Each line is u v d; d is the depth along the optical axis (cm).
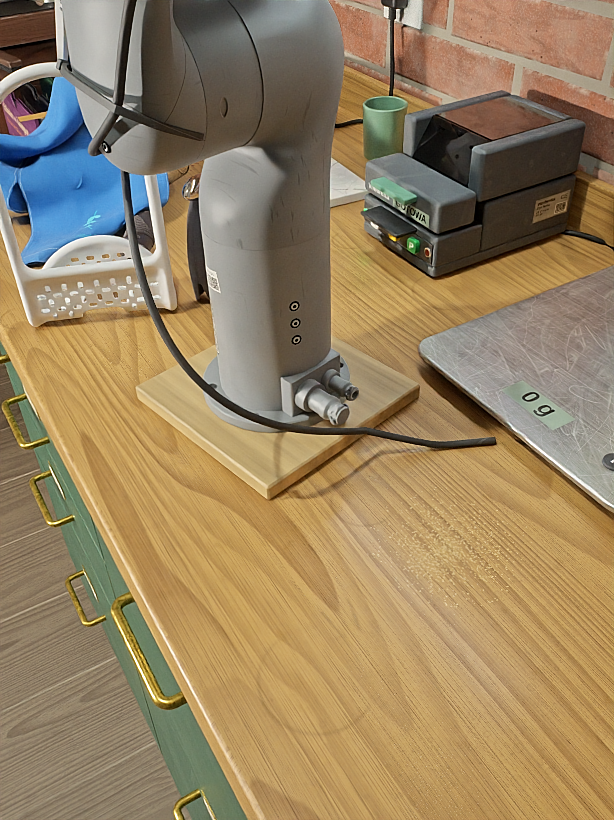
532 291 80.9
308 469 61.0
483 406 64.0
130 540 56.7
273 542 56.2
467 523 57.0
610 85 81.6
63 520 113.9
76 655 152.9
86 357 74.4
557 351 69.1
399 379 67.9
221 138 46.9
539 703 46.1
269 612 51.6
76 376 72.2
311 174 52.4
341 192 97.8
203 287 78.6
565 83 86.7
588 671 47.6
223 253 55.6
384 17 110.0
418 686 47.2
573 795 42.0
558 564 53.9
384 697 46.7
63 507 127.2
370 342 74.8
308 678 47.8
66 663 151.6
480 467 61.4
